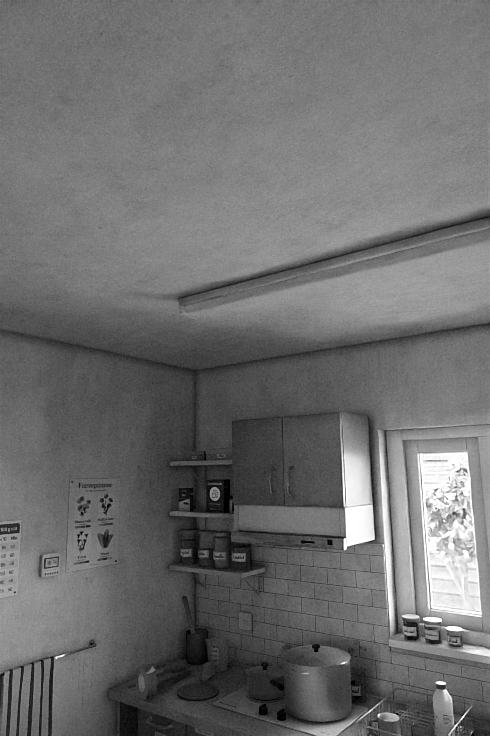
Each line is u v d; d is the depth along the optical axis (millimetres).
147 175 1171
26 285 1833
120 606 2711
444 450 2553
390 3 750
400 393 2595
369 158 1120
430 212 1359
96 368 2773
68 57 838
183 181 1197
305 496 2466
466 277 1821
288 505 2511
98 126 1005
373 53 839
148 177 1179
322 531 2403
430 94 932
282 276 1731
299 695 2222
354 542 2386
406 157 1119
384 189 1244
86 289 1882
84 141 1049
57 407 2563
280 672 2471
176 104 948
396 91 924
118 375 2883
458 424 2420
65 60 844
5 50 822
